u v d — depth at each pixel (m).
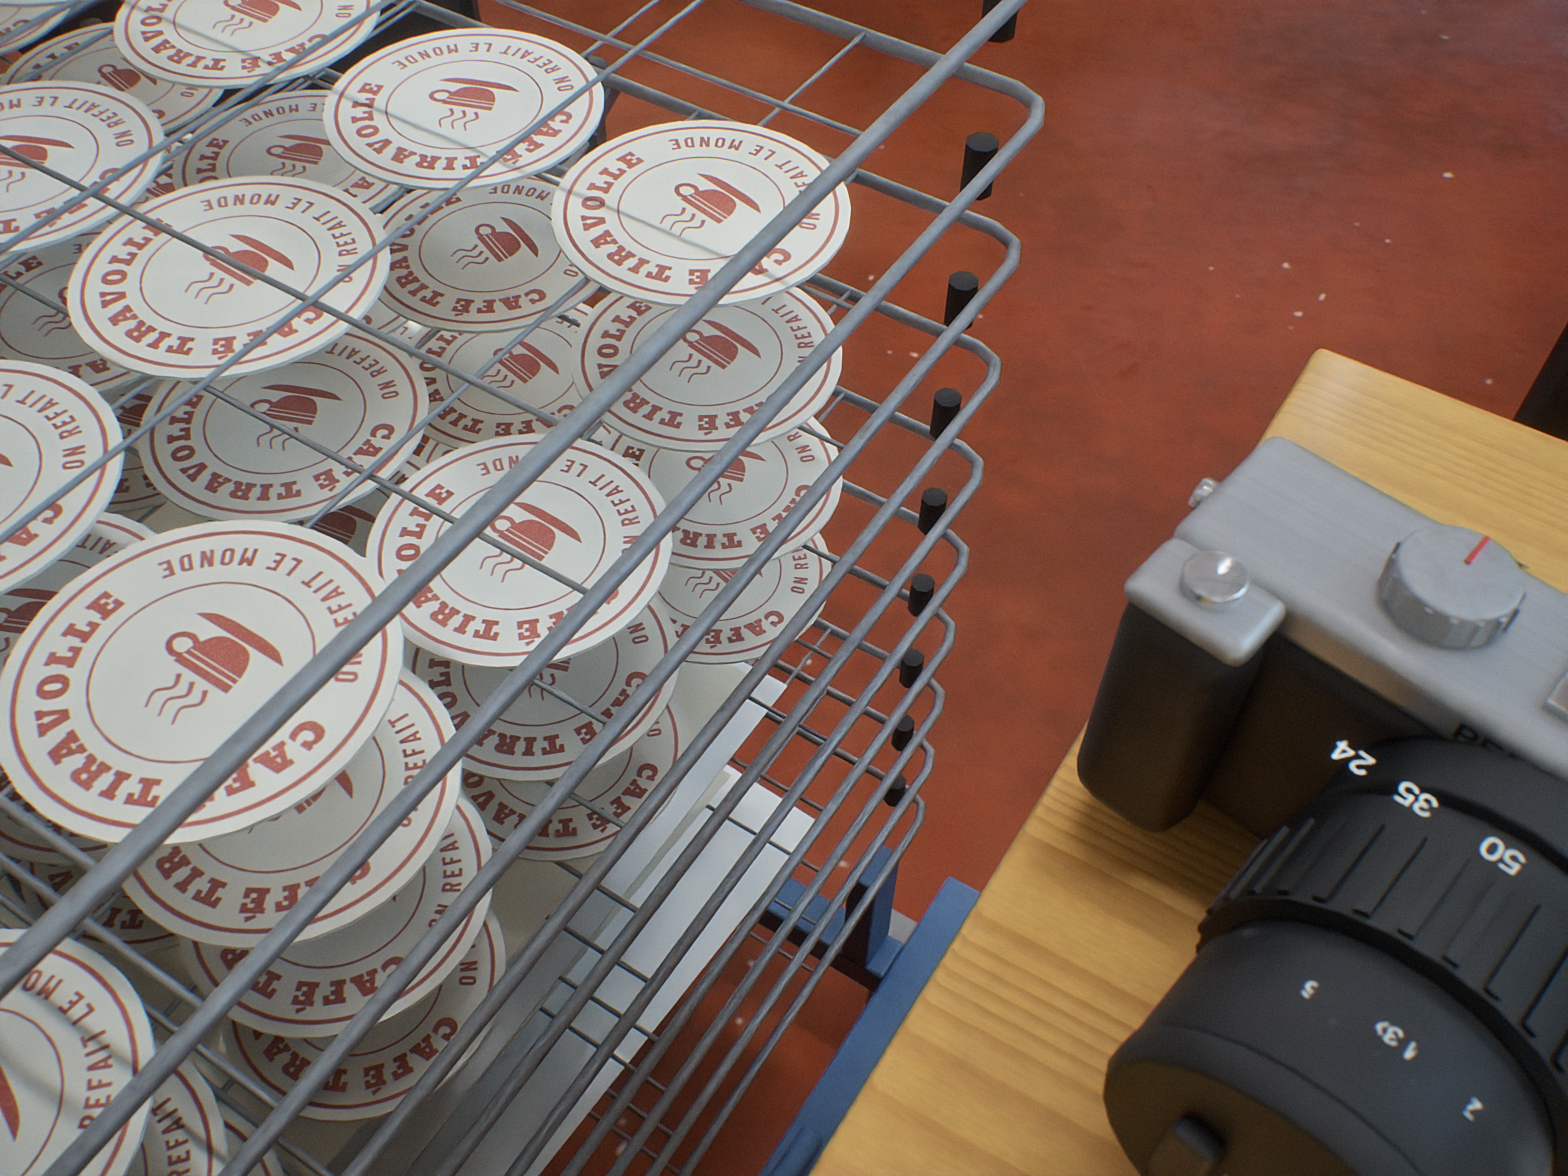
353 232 0.450
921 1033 0.283
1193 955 0.294
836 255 1.607
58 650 0.350
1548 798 0.228
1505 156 1.731
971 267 1.596
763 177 0.469
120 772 0.329
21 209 0.456
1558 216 1.659
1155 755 0.276
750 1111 1.019
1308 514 0.261
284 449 0.475
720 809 0.531
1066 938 0.296
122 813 0.322
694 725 0.624
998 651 1.270
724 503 0.542
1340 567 0.253
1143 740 0.275
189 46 0.515
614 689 0.489
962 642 1.276
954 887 0.976
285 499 0.461
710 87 1.811
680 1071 0.653
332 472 0.469
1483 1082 0.204
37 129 0.483
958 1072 0.278
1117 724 0.278
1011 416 1.452
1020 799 1.178
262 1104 0.522
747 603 0.589
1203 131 1.759
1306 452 0.271
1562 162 1.724
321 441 0.477
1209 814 0.314
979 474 0.637
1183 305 1.559
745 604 0.588
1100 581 1.320
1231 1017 0.214
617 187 0.465
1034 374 1.490
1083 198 1.675
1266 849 0.244
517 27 1.894
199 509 0.458
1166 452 1.422
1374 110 1.789
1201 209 1.663
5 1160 0.334
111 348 0.417
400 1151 0.571
